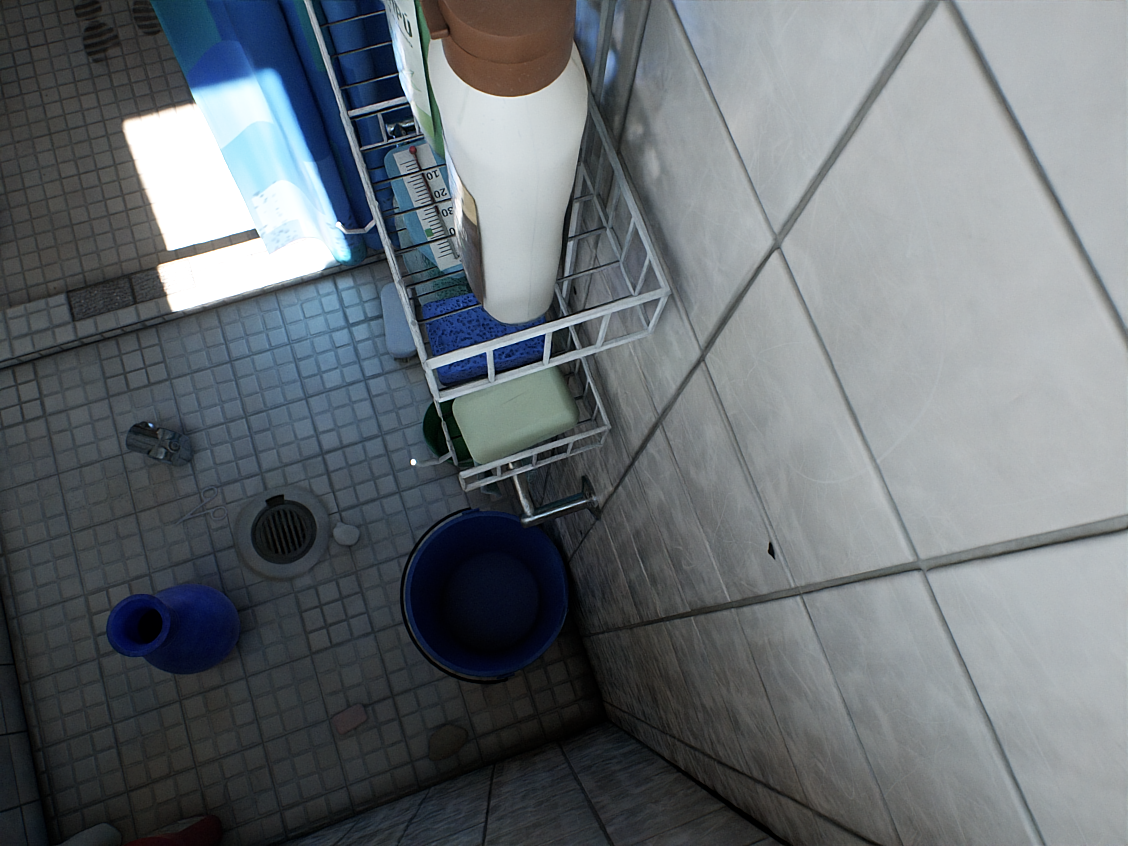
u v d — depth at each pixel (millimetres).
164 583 1510
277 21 1020
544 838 781
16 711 1422
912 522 257
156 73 1907
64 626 1482
